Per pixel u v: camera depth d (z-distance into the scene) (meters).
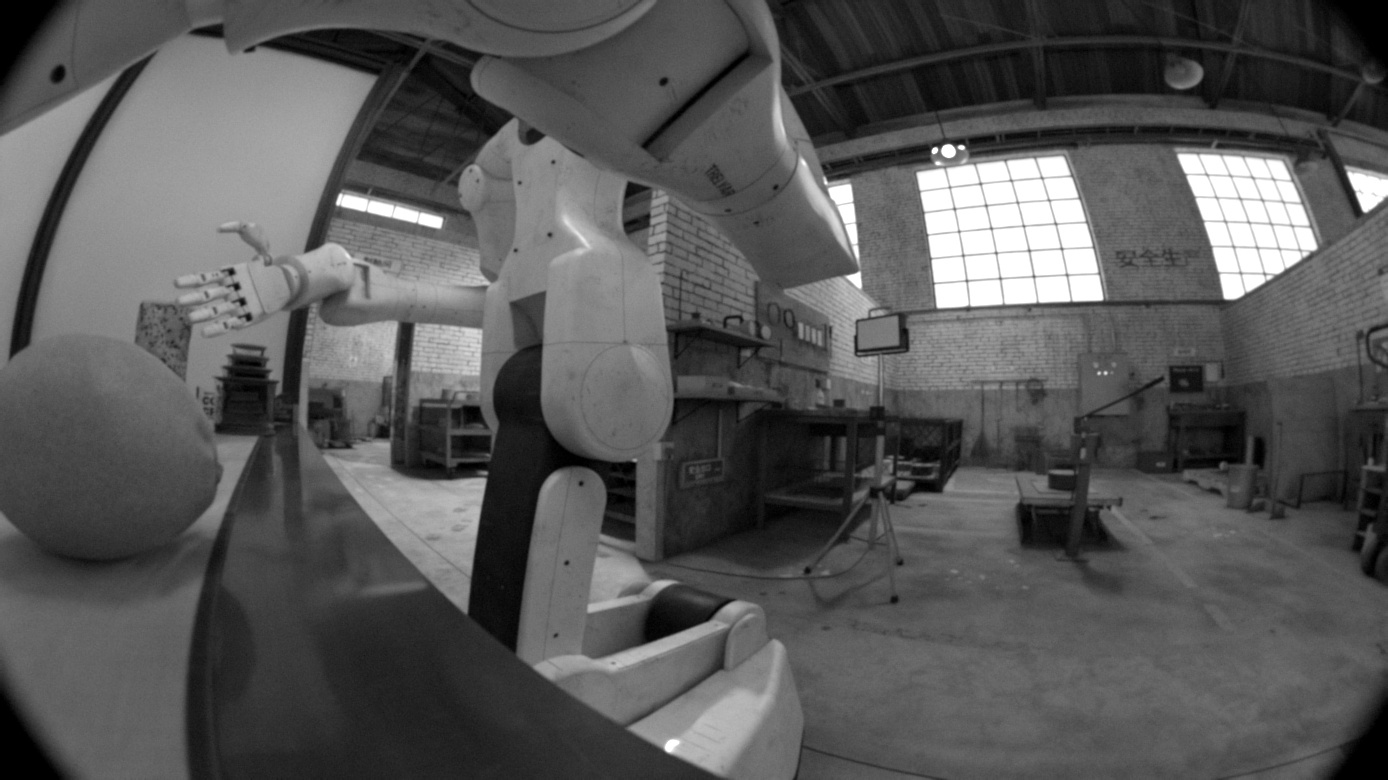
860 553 2.066
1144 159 3.497
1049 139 4.274
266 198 0.552
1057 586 1.297
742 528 2.583
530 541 0.405
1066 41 2.473
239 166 0.480
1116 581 1.179
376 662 0.055
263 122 0.490
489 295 0.511
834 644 1.151
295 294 0.377
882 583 1.636
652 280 0.490
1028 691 0.698
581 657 0.416
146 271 0.358
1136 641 0.724
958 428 4.990
